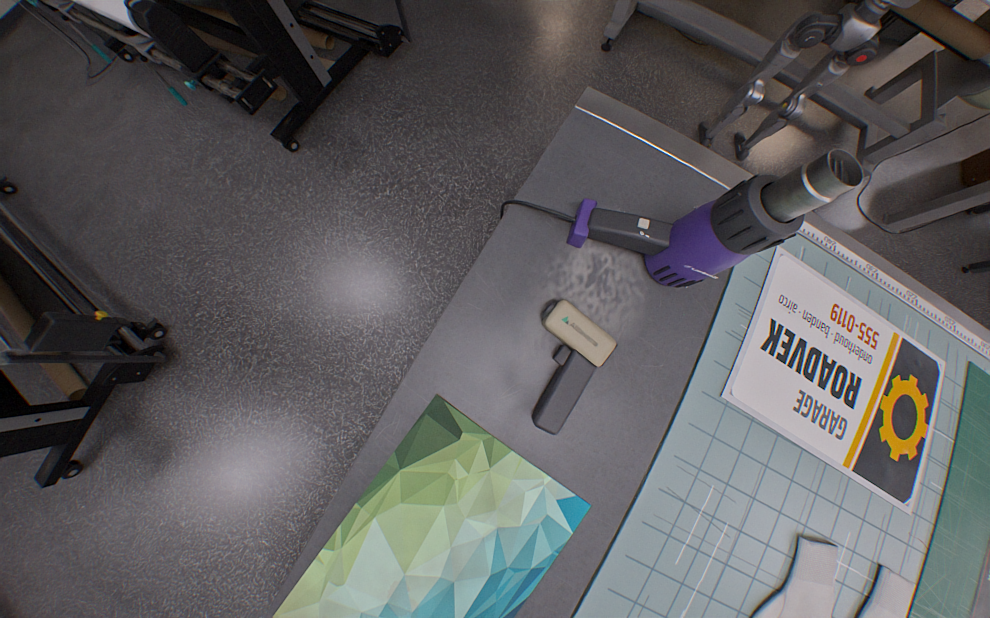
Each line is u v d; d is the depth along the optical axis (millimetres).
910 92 1716
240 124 1502
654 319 407
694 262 319
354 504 348
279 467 1141
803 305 413
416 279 1330
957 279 1403
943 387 392
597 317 406
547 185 447
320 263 1336
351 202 1405
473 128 1507
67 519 1044
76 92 1564
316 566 327
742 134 1528
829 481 361
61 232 1345
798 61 1243
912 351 401
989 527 342
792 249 436
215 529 1074
